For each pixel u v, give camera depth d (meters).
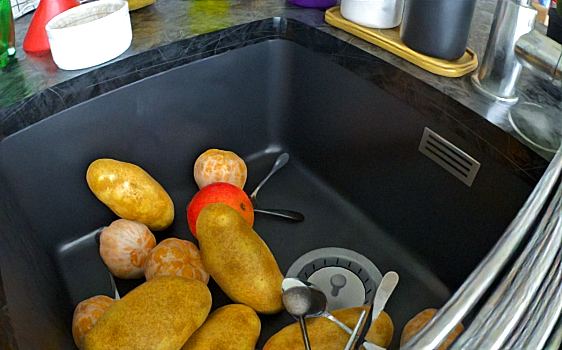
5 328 0.146
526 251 0.162
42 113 0.307
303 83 0.460
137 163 0.420
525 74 0.354
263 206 0.477
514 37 0.256
